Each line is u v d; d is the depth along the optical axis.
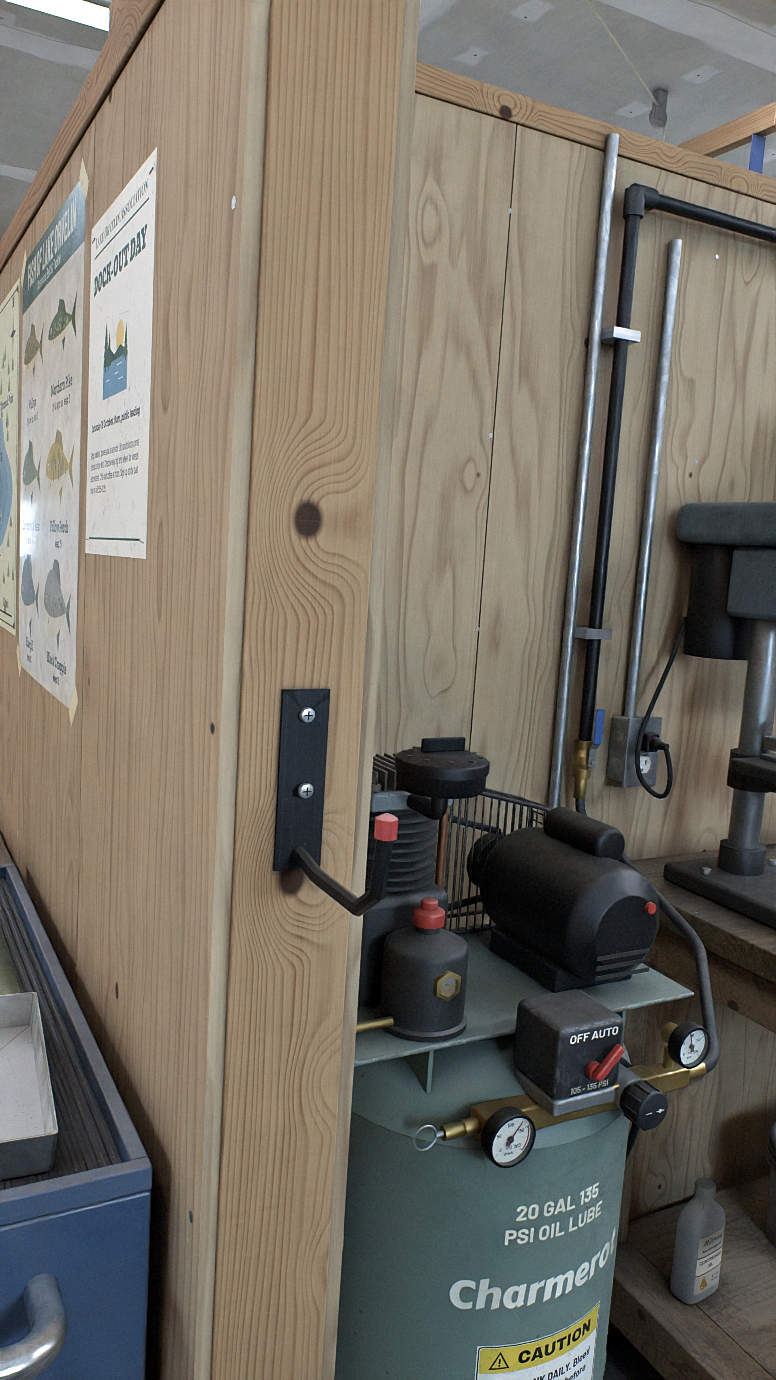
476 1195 1.031
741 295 1.642
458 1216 1.035
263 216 0.540
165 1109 0.685
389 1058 1.009
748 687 1.551
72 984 0.981
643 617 1.619
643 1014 1.701
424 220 1.360
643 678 1.668
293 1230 0.645
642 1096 1.052
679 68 2.915
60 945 1.038
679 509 1.649
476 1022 1.091
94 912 0.887
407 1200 1.047
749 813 1.562
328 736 0.603
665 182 1.537
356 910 0.525
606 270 1.486
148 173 0.701
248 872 0.592
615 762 1.637
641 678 1.665
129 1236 0.660
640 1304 1.615
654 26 2.697
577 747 1.583
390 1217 1.058
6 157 3.963
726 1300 1.635
